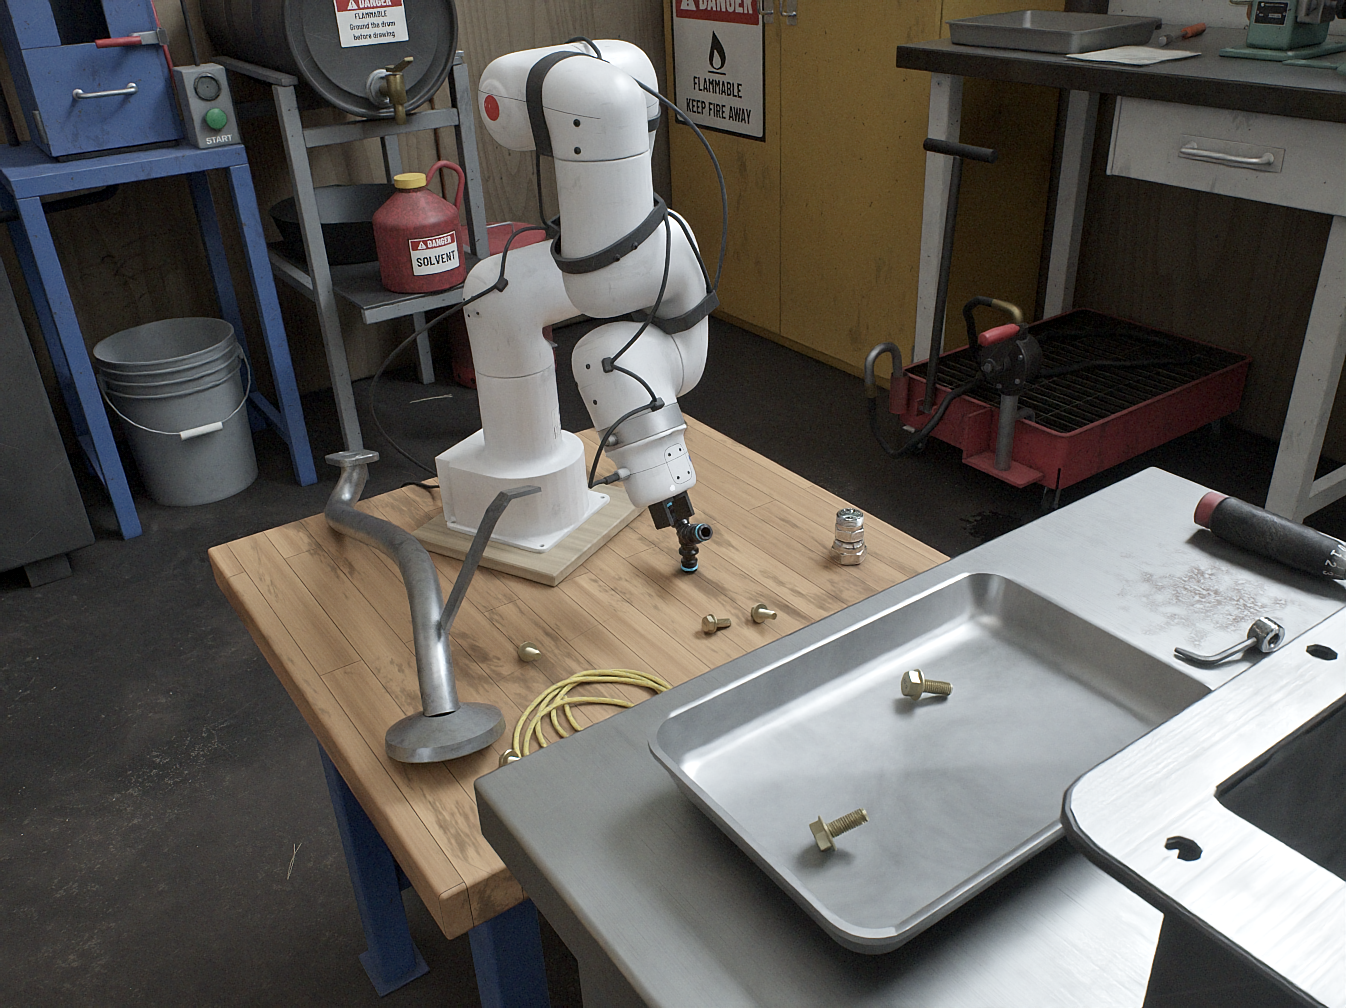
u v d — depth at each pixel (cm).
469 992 144.3
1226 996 31.9
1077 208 282.3
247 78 281.6
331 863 164.7
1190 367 263.2
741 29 309.2
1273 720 33.2
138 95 229.1
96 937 154.6
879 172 282.9
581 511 119.4
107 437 241.6
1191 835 29.4
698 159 343.6
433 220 237.8
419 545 101.0
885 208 284.9
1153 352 274.2
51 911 159.0
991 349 227.8
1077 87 211.4
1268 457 263.8
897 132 273.9
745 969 50.2
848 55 279.5
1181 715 33.5
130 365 246.1
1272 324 260.8
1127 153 210.4
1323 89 176.4
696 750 60.5
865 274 298.3
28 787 181.9
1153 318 285.8
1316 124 181.5
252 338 306.2
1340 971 25.6
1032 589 68.5
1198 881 28.1
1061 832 53.3
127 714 197.3
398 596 111.7
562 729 92.4
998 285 300.9
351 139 240.9
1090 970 49.4
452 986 145.2
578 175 90.5
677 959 50.8
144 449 258.5
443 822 84.1
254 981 147.2
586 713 94.6
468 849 81.7
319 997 144.6
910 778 58.6
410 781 88.2
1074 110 273.2
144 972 149.2
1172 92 196.5
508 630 105.7
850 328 309.8
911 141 271.1
